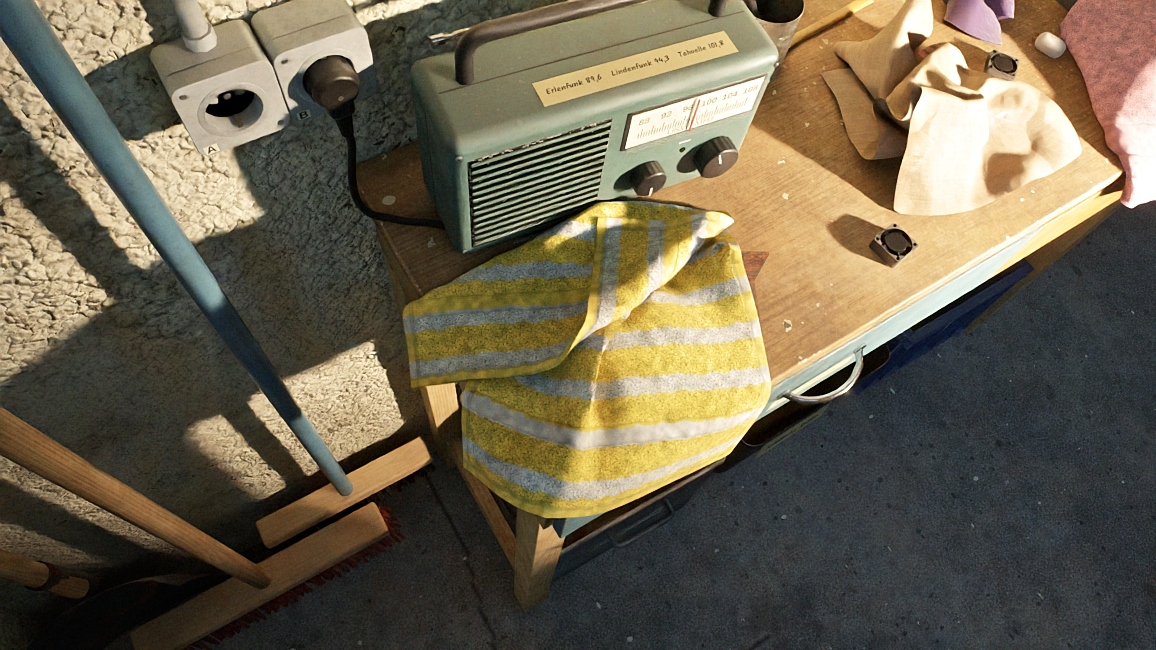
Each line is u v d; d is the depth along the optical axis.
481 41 0.548
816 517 1.550
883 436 1.644
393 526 1.461
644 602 1.445
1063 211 0.818
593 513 0.624
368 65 0.585
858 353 0.781
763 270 0.725
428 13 0.641
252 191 0.695
